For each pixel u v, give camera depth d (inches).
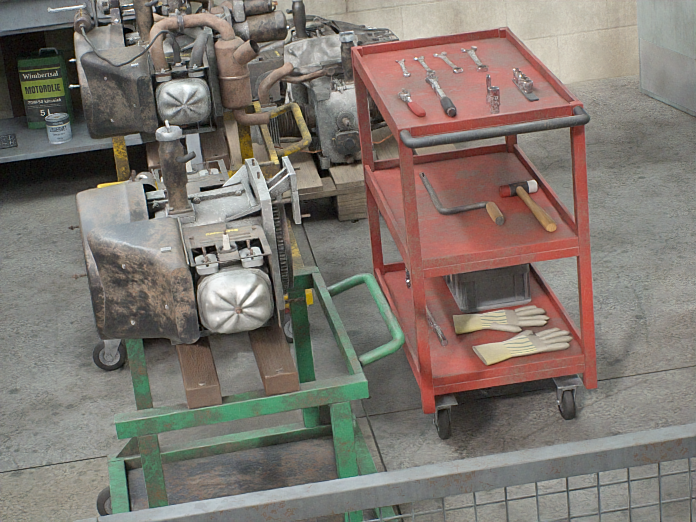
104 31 194.09
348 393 137.16
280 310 140.76
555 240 164.00
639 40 272.99
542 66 171.98
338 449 138.82
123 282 136.13
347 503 103.44
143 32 193.54
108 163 270.80
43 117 261.15
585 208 163.04
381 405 182.66
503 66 176.98
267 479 158.92
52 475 175.43
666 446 105.07
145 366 159.87
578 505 159.46
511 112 158.78
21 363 202.30
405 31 278.83
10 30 241.90
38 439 183.35
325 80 241.44
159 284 133.33
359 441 161.54
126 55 189.91
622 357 187.57
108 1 197.93
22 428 186.20
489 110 163.33
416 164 192.03
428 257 165.85
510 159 190.38
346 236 230.36
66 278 226.37
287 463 161.41
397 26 278.34
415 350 176.10
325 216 238.39
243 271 132.47
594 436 171.54
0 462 179.28
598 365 186.34
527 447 170.82
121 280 136.15
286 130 240.04
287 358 138.22
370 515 150.97
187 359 139.99
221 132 197.46
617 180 240.02
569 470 104.74
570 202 233.80
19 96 274.00
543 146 257.03
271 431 165.26
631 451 104.85
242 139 214.26
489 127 158.82
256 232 136.71
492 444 172.13
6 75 272.49
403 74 176.92
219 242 135.45
